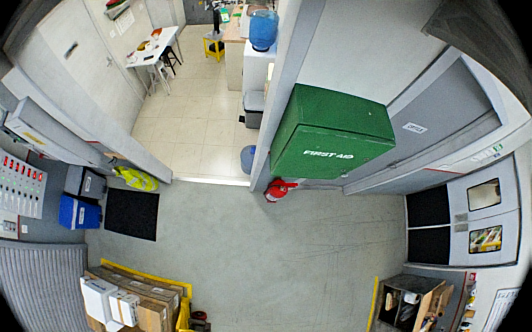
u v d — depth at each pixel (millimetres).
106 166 1318
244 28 1534
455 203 1222
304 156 523
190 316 1311
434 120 598
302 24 255
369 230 2017
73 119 518
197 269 1676
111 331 783
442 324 624
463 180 1134
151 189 1549
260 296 1645
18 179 458
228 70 2094
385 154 1084
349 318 1574
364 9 199
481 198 2646
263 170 1212
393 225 2070
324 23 252
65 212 1089
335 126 391
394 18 191
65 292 770
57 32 428
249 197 2016
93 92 1204
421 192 1871
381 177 1445
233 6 3004
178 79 2485
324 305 1644
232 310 1550
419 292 1041
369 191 1951
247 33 1598
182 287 1546
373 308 1623
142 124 2166
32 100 284
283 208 2014
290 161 572
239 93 2486
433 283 1066
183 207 1889
